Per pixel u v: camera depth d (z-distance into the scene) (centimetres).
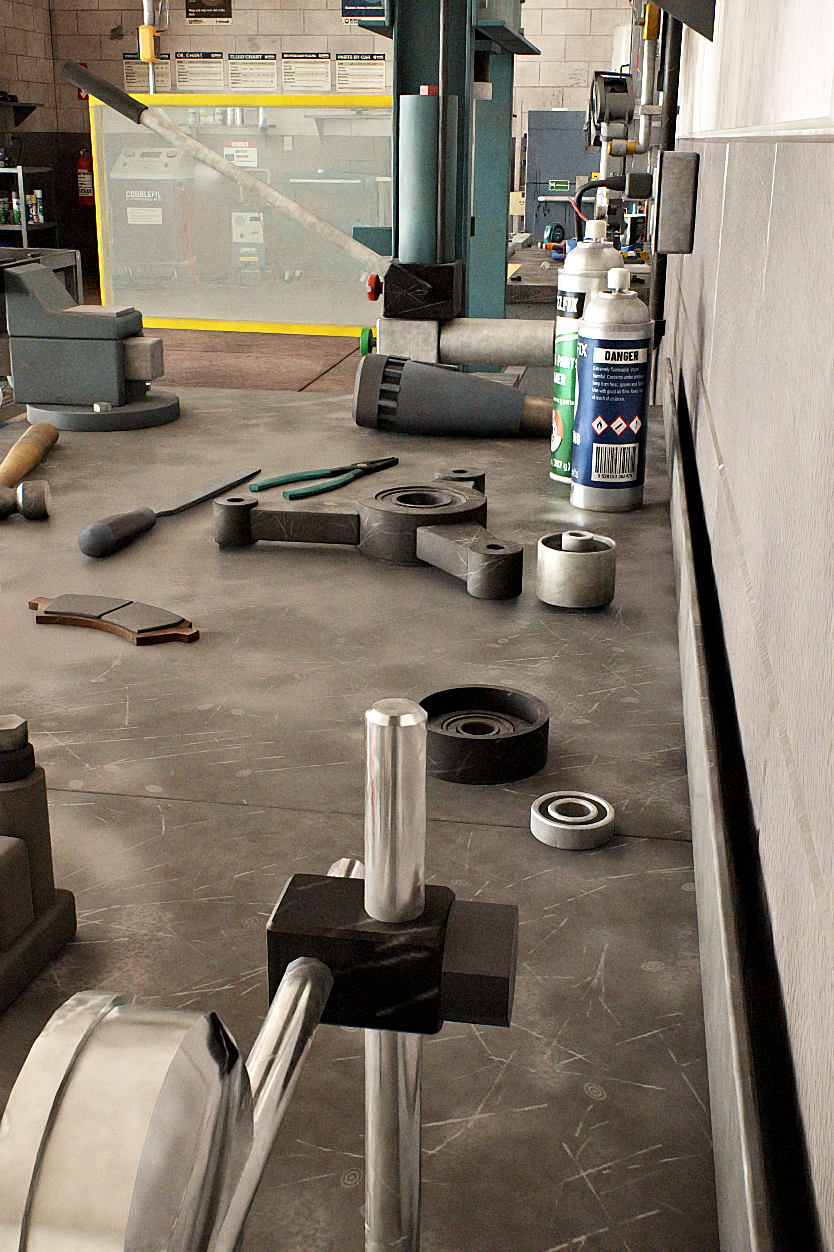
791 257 55.6
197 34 1194.0
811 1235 36.6
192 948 57.5
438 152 189.8
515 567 99.6
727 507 81.0
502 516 123.6
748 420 71.4
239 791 71.3
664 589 104.0
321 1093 48.9
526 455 147.4
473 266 265.0
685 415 148.1
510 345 196.3
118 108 190.5
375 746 26.2
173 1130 18.4
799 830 43.3
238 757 75.2
